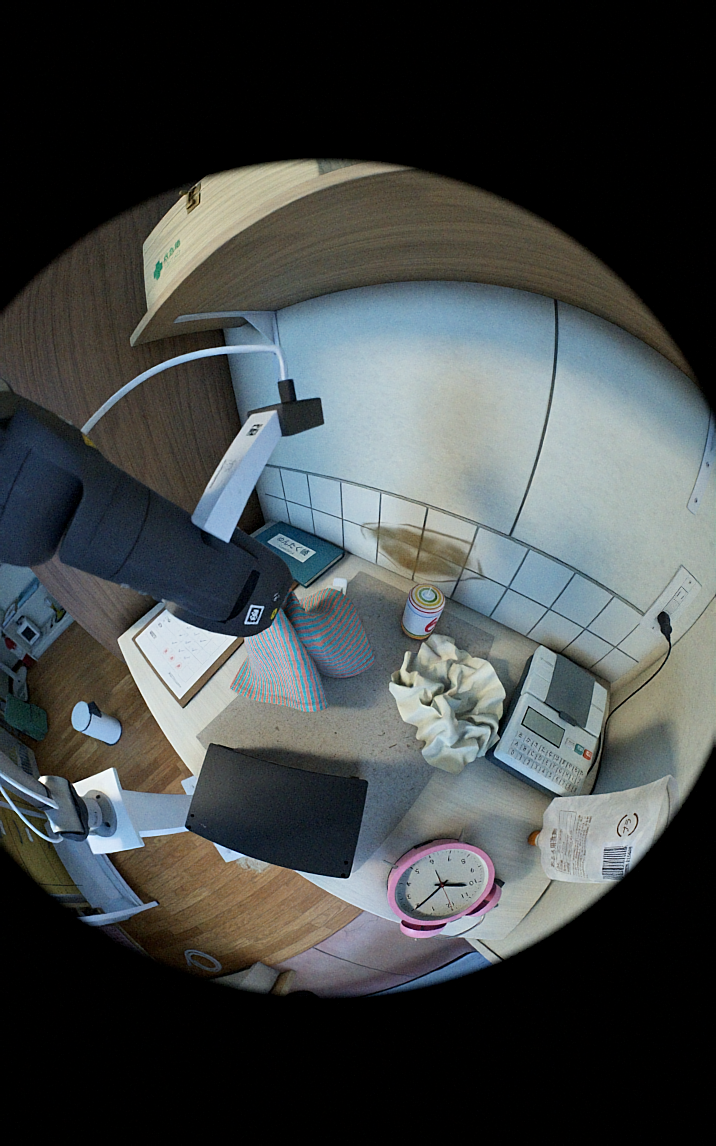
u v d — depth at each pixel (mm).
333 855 144
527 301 82
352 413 331
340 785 202
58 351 109
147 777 782
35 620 1287
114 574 107
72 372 158
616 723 186
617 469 130
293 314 246
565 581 250
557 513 222
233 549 167
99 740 869
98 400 230
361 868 154
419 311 167
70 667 1203
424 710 268
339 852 146
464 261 65
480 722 254
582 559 222
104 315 129
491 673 288
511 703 267
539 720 211
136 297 146
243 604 202
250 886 447
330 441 392
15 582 1036
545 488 218
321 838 159
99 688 1116
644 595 153
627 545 158
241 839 155
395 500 379
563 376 120
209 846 579
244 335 315
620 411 90
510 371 161
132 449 333
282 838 159
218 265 79
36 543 65
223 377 395
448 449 279
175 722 299
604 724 193
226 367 385
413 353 216
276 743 281
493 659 334
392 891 106
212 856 541
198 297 130
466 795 204
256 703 323
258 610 216
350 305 201
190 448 430
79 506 75
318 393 338
